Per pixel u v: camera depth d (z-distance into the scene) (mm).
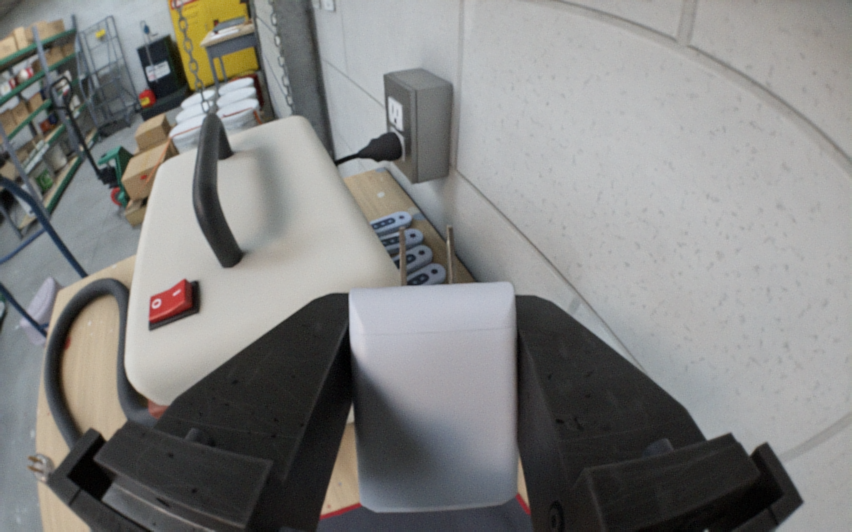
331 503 249
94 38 2818
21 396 965
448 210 437
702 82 108
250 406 63
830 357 64
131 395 283
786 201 85
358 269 176
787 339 93
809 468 61
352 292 93
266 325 157
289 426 58
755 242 108
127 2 2784
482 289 92
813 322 76
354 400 84
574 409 60
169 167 269
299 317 98
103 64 3184
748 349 119
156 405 152
